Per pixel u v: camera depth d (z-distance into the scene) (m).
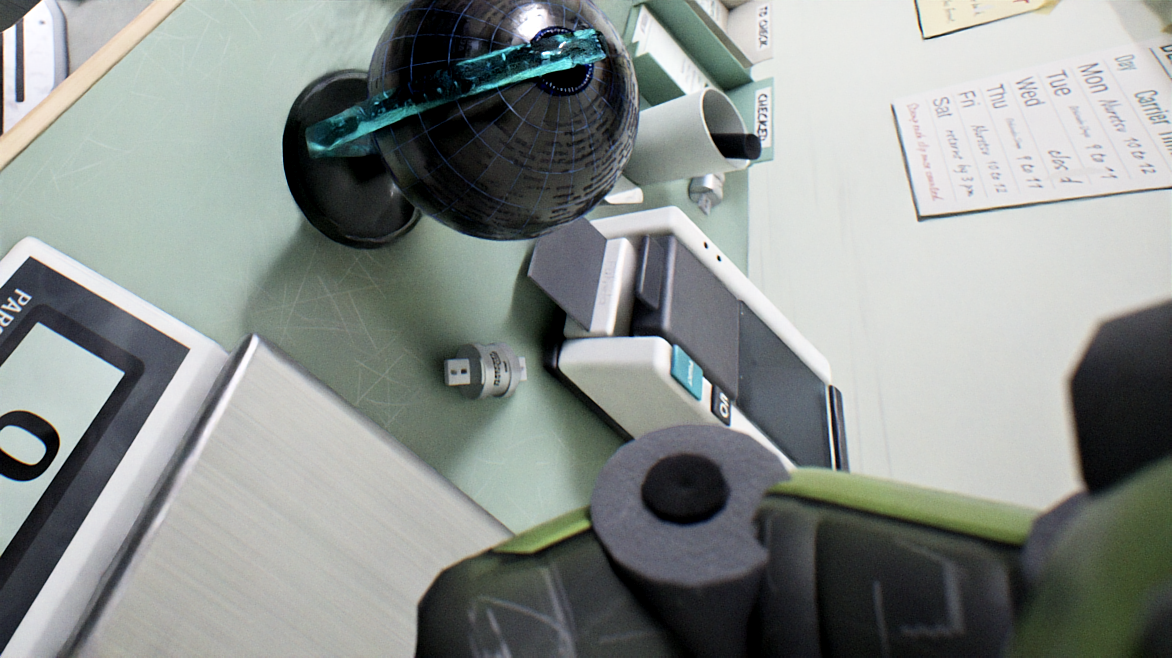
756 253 0.679
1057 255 0.503
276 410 0.251
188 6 0.391
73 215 0.310
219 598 0.219
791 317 0.607
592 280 0.450
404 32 0.300
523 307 0.458
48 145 0.316
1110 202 0.505
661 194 0.620
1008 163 0.571
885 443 0.495
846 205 0.647
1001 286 0.513
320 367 0.353
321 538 0.244
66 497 0.225
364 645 0.239
